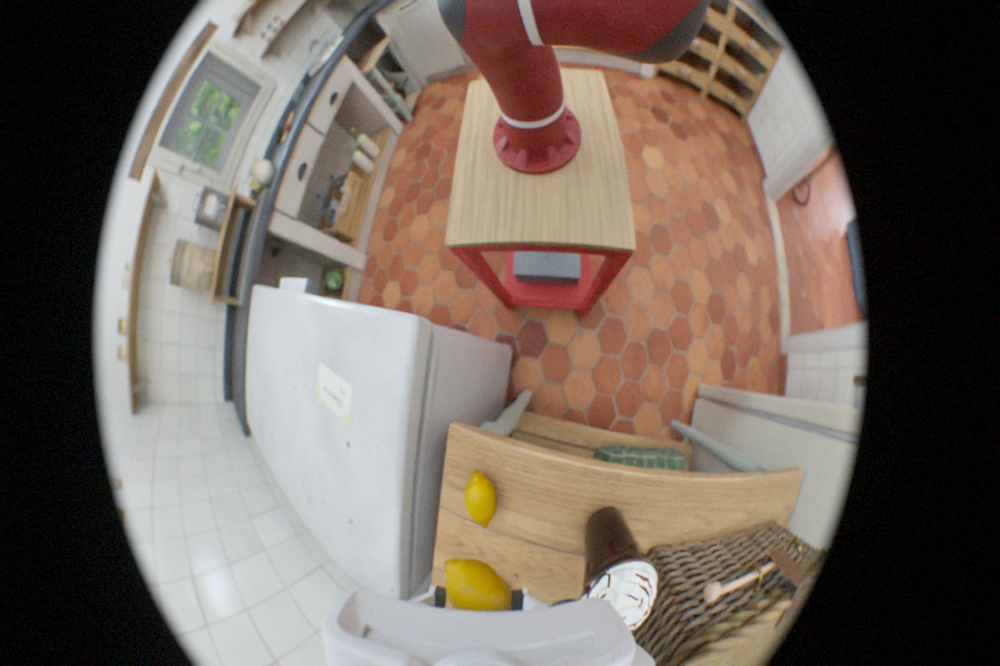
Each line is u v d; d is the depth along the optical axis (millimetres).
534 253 869
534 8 100
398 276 1402
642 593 107
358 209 1383
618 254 376
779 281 493
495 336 1163
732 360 688
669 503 222
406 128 1528
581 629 77
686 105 757
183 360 475
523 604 131
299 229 953
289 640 154
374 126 1412
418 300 1334
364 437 349
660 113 851
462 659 57
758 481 139
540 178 408
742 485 159
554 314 1069
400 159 1504
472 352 564
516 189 424
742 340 660
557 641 74
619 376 943
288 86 755
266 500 493
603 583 137
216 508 279
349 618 71
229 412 751
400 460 325
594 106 369
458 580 140
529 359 1097
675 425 770
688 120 766
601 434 775
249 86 465
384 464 331
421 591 486
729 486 174
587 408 988
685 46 61
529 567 288
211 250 553
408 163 1468
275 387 507
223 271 711
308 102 714
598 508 263
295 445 449
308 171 894
